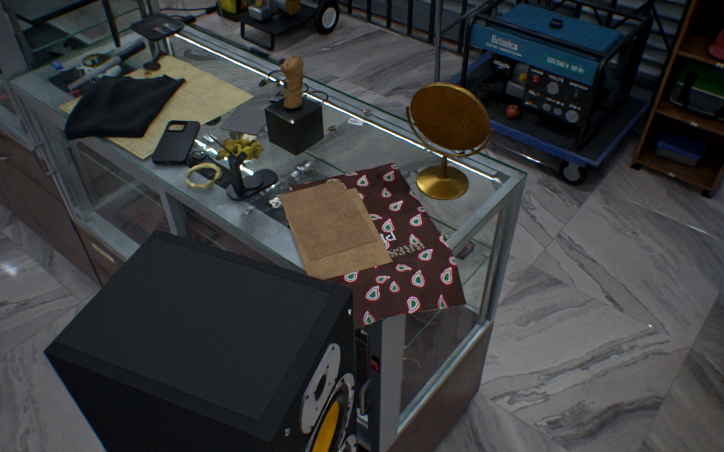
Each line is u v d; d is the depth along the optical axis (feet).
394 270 3.621
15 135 6.125
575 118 8.247
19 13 5.854
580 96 8.036
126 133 4.592
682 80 8.234
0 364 6.822
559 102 8.288
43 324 7.217
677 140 9.008
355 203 4.053
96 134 4.621
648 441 6.072
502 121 8.992
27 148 6.052
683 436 6.105
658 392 6.464
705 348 6.855
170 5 13.560
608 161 9.324
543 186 8.918
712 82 8.015
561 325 7.110
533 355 6.818
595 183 8.952
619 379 6.583
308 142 4.477
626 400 6.401
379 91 10.857
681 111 8.377
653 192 8.790
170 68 5.380
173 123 4.744
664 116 9.307
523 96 8.611
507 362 6.756
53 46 7.395
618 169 9.180
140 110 4.826
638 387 6.510
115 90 4.999
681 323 7.109
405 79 11.149
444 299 3.570
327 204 4.044
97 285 7.646
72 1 6.037
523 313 7.244
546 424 6.217
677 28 8.964
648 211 8.501
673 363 6.719
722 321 7.122
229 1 12.619
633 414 6.285
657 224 8.311
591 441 6.080
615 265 7.778
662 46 9.712
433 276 3.600
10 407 6.434
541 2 10.647
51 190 6.341
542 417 6.274
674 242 8.060
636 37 9.422
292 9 11.581
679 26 8.931
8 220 8.536
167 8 13.450
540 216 8.456
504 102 9.360
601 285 7.541
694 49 7.839
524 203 8.655
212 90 5.109
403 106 10.498
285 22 11.904
